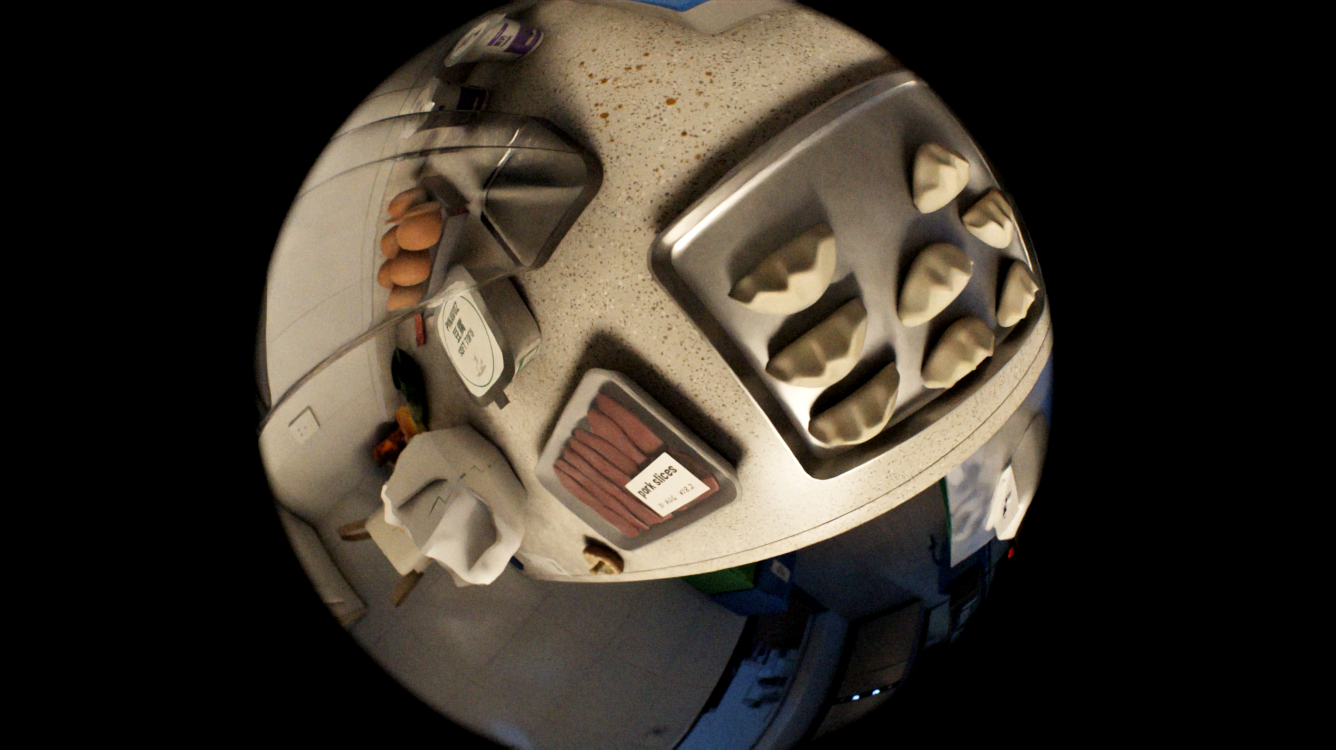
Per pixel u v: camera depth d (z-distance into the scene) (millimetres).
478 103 145
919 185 75
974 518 192
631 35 94
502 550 285
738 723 1295
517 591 753
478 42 60
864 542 1146
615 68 116
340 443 405
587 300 206
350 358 338
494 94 148
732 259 153
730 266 155
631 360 212
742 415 194
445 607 550
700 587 1058
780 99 97
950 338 96
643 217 164
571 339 227
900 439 132
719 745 960
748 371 167
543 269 210
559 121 149
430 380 400
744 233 143
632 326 200
